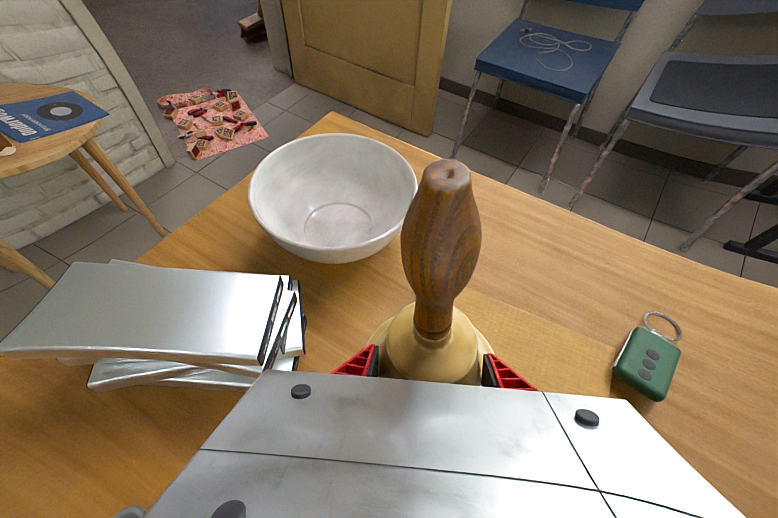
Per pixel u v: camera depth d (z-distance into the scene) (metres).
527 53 1.600
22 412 0.303
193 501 0.084
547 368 0.326
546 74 1.508
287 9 1.992
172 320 0.263
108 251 1.555
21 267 1.259
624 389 0.322
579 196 1.720
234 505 0.081
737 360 0.343
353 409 0.116
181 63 2.387
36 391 0.311
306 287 0.369
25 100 1.251
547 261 0.397
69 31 1.391
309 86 2.263
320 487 0.087
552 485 0.091
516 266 0.392
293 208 0.401
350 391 0.125
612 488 0.092
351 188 0.422
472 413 0.116
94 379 0.285
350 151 0.409
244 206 0.428
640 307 0.368
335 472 0.092
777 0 1.454
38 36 1.352
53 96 1.268
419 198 0.108
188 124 1.998
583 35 1.692
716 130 1.328
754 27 1.574
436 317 0.156
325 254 0.317
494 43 1.643
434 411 0.116
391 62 1.875
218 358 0.252
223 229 0.408
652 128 1.873
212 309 0.269
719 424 0.312
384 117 2.104
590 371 0.326
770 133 1.292
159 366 0.290
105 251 1.554
